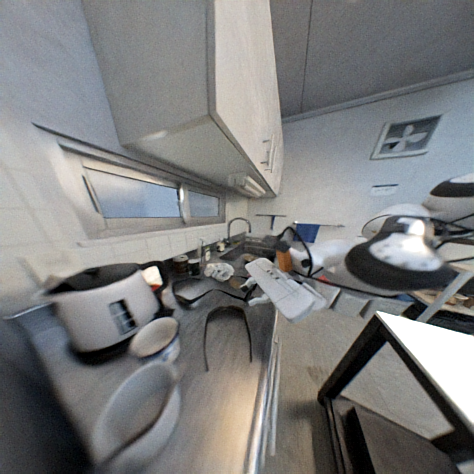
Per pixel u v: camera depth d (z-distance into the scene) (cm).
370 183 101.3
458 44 59.6
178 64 23.0
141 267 32.5
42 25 23.5
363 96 86.7
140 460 13.8
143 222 51.6
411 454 37.7
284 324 101.7
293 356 78.9
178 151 38.9
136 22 23.5
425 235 19.3
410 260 15.1
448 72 71.0
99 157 34.9
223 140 32.2
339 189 110.5
